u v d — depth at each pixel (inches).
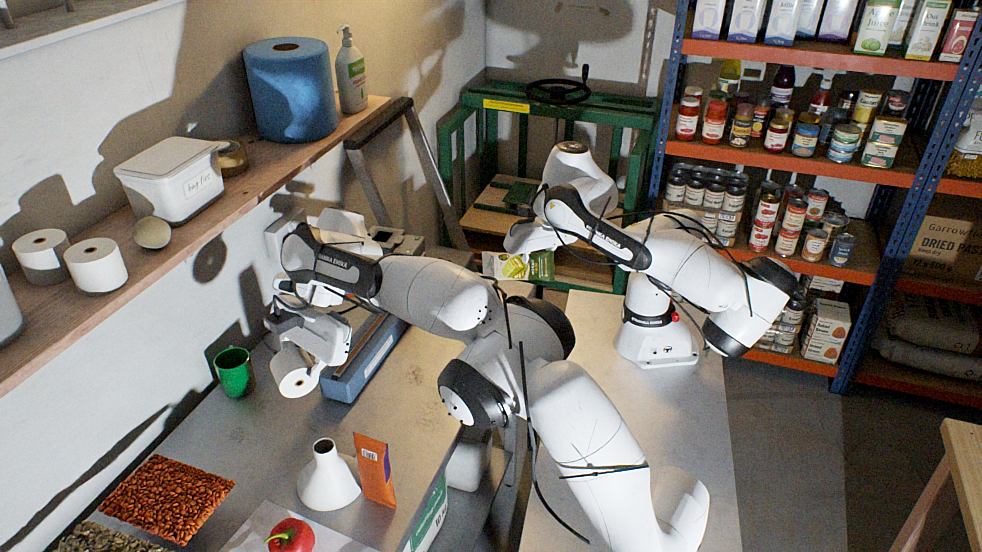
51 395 49.11
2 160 42.38
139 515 50.27
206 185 50.96
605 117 105.38
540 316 37.54
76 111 46.60
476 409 34.85
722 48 91.52
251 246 68.06
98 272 41.61
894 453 104.66
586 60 117.03
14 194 43.54
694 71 112.11
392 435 60.50
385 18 84.98
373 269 39.51
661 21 109.59
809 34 91.53
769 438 107.01
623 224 103.39
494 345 36.11
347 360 64.15
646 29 111.02
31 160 44.19
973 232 95.71
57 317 40.58
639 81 115.98
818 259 104.37
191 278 60.68
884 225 113.79
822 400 113.99
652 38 111.48
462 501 87.54
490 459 93.23
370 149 87.90
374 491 52.93
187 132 56.79
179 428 61.02
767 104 99.28
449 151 107.09
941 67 84.35
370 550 51.07
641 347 68.07
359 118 66.93
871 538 92.39
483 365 35.43
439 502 81.14
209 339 64.67
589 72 117.99
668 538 35.30
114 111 49.53
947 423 64.27
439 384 36.16
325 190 79.36
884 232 111.89
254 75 58.80
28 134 43.66
